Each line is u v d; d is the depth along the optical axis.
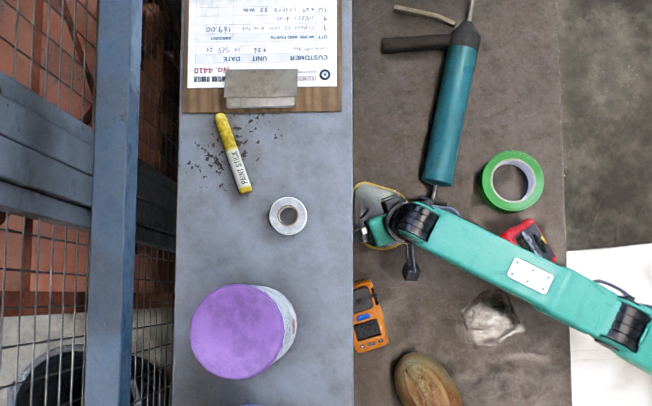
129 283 0.865
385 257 1.428
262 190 1.069
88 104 1.514
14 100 0.963
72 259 1.476
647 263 1.529
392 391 1.397
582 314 1.122
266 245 1.059
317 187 1.066
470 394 1.389
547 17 1.470
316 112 1.079
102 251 0.846
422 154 1.448
